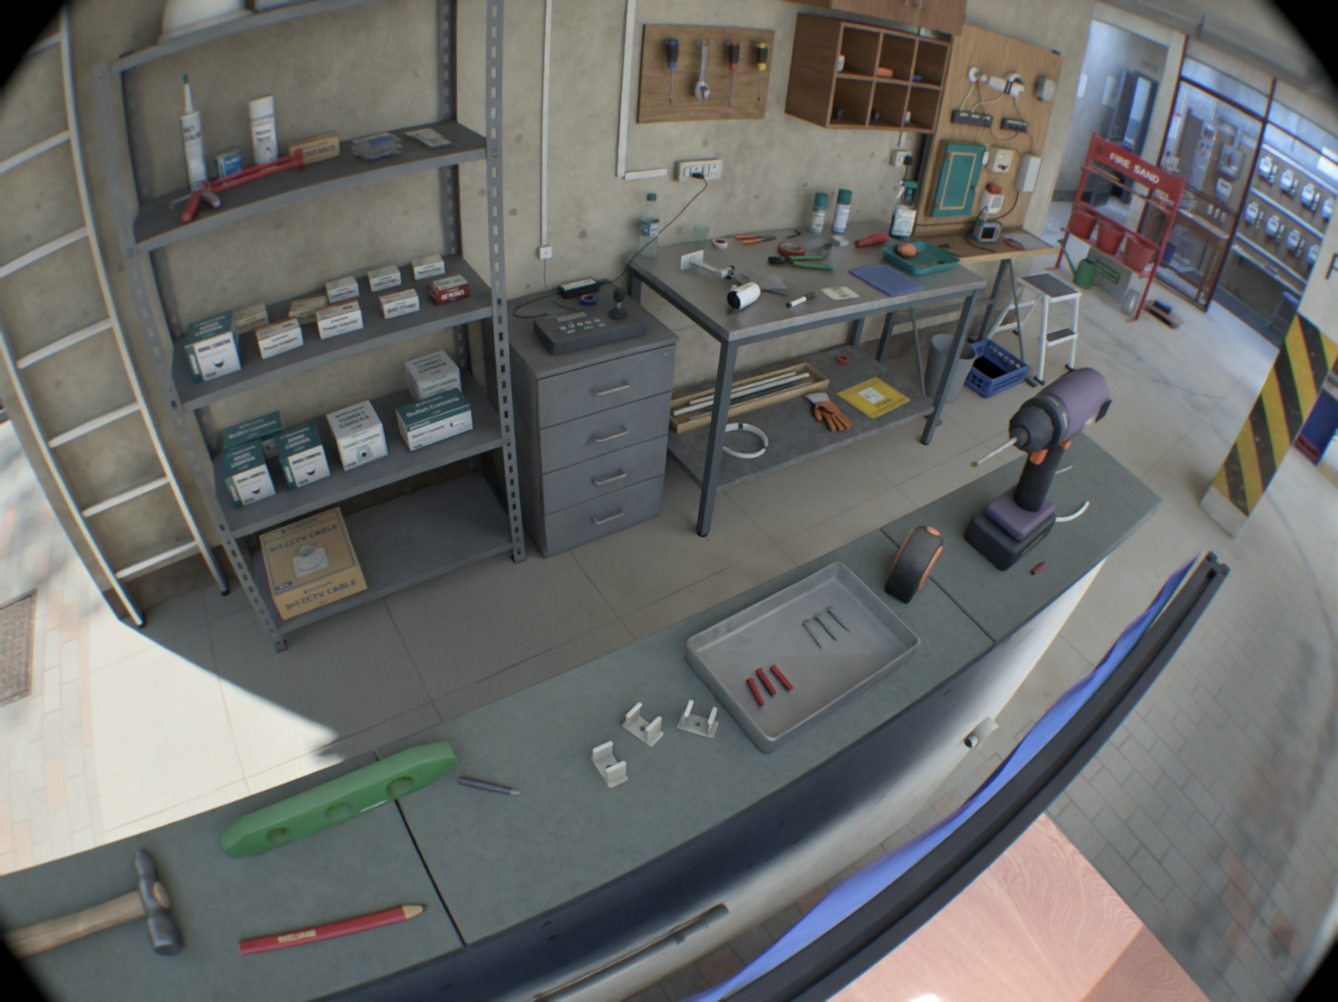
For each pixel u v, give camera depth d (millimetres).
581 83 1826
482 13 1523
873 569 783
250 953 412
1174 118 4452
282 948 426
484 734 603
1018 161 2884
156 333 1237
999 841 444
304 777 545
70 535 1695
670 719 632
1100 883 955
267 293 1717
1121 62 5903
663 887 745
